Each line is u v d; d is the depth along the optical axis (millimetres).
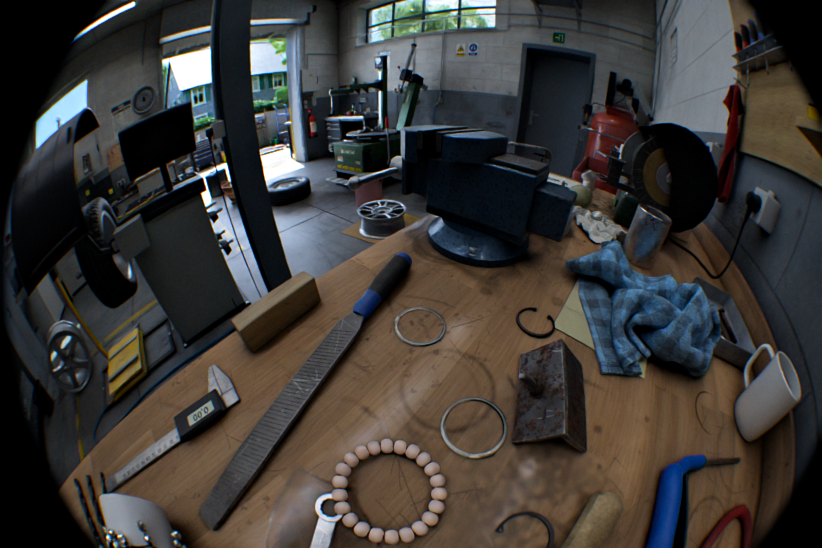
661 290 267
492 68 2706
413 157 337
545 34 2039
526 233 336
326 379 212
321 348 223
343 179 3080
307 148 4540
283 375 209
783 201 137
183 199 916
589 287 311
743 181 302
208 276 1204
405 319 274
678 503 82
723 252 369
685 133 273
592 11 1492
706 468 105
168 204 850
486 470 156
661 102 1293
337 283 315
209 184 3143
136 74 1157
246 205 994
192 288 1130
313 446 163
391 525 122
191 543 65
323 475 146
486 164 304
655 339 211
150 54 1153
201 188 982
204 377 191
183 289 1078
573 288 322
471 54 2725
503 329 266
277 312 236
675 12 489
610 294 307
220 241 1275
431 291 310
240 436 156
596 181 816
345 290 306
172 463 113
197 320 1208
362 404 196
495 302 299
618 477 134
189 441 136
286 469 144
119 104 1179
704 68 411
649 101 1770
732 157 320
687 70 621
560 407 161
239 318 212
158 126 638
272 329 237
